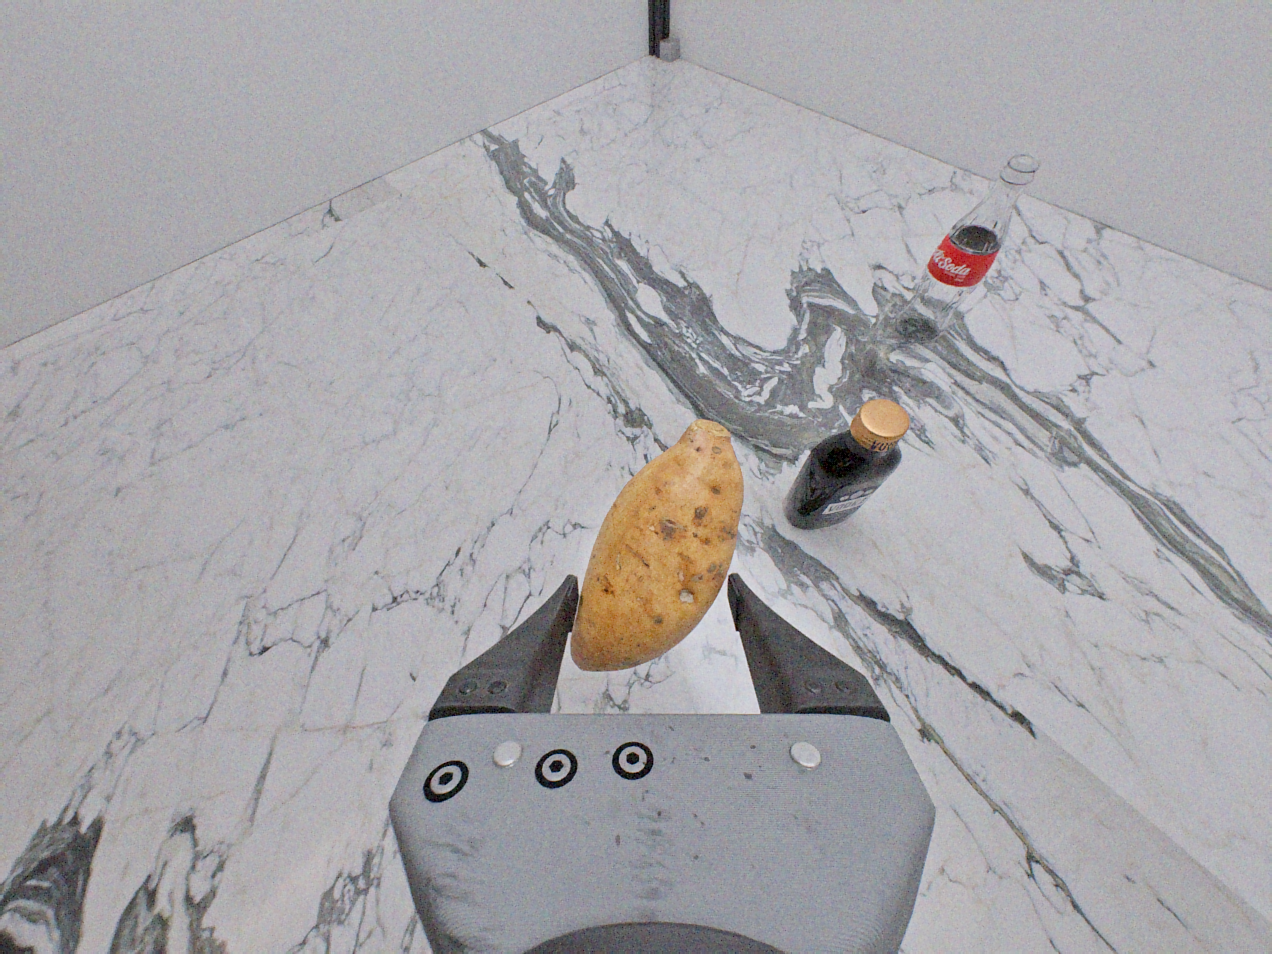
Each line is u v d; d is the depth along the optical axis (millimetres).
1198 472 407
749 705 335
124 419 499
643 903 66
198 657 372
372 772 326
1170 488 401
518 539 408
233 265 625
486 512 423
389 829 310
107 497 451
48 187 511
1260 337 477
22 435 495
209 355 541
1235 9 423
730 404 469
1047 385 461
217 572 407
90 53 474
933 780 308
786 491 418
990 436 436
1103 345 482
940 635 352
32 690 365
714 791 82
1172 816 293
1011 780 306
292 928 287
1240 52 435
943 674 339
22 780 335
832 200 629
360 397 498
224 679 362
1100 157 544
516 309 554
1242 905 271
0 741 348
